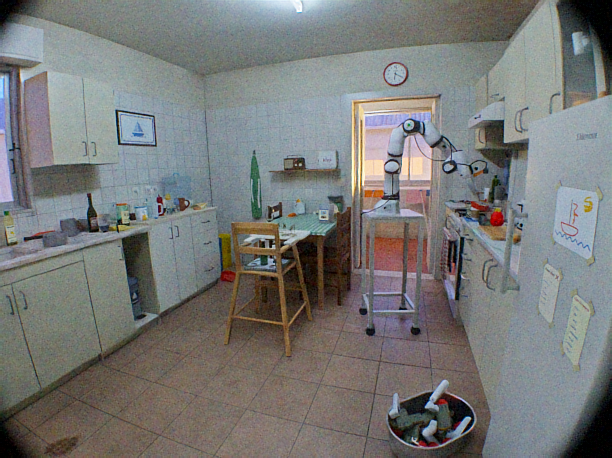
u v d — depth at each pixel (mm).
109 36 2505
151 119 3152
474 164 3128
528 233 959
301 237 2421
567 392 616
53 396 1681
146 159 3144
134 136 2957
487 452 1133
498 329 1362
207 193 4174
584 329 586
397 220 2191
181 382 1883
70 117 2028
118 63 2718
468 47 2924
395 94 3247
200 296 3233
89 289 1966
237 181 4078
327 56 3404
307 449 1384
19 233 1984
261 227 2126
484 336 1591
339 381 1869
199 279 3201
